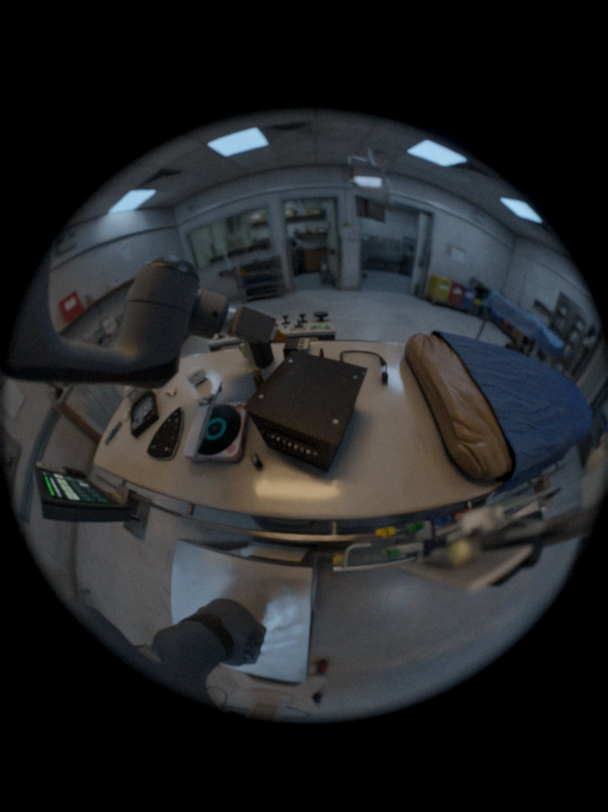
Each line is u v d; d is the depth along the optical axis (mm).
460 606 396
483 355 348
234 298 3413
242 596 267
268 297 3302
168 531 853
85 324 874
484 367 316
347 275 2975
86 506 115
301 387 261
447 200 964
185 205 1319
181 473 304
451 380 304
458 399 270
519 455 174
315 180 1292
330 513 253
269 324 285
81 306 658
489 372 302
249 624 202
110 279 990
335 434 210
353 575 705
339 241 2372
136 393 451
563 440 143
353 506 256
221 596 261
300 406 239
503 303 837
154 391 478
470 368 310
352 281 3074
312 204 3035
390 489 265
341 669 281
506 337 2295
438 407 307
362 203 951
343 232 2212
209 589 269
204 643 91
